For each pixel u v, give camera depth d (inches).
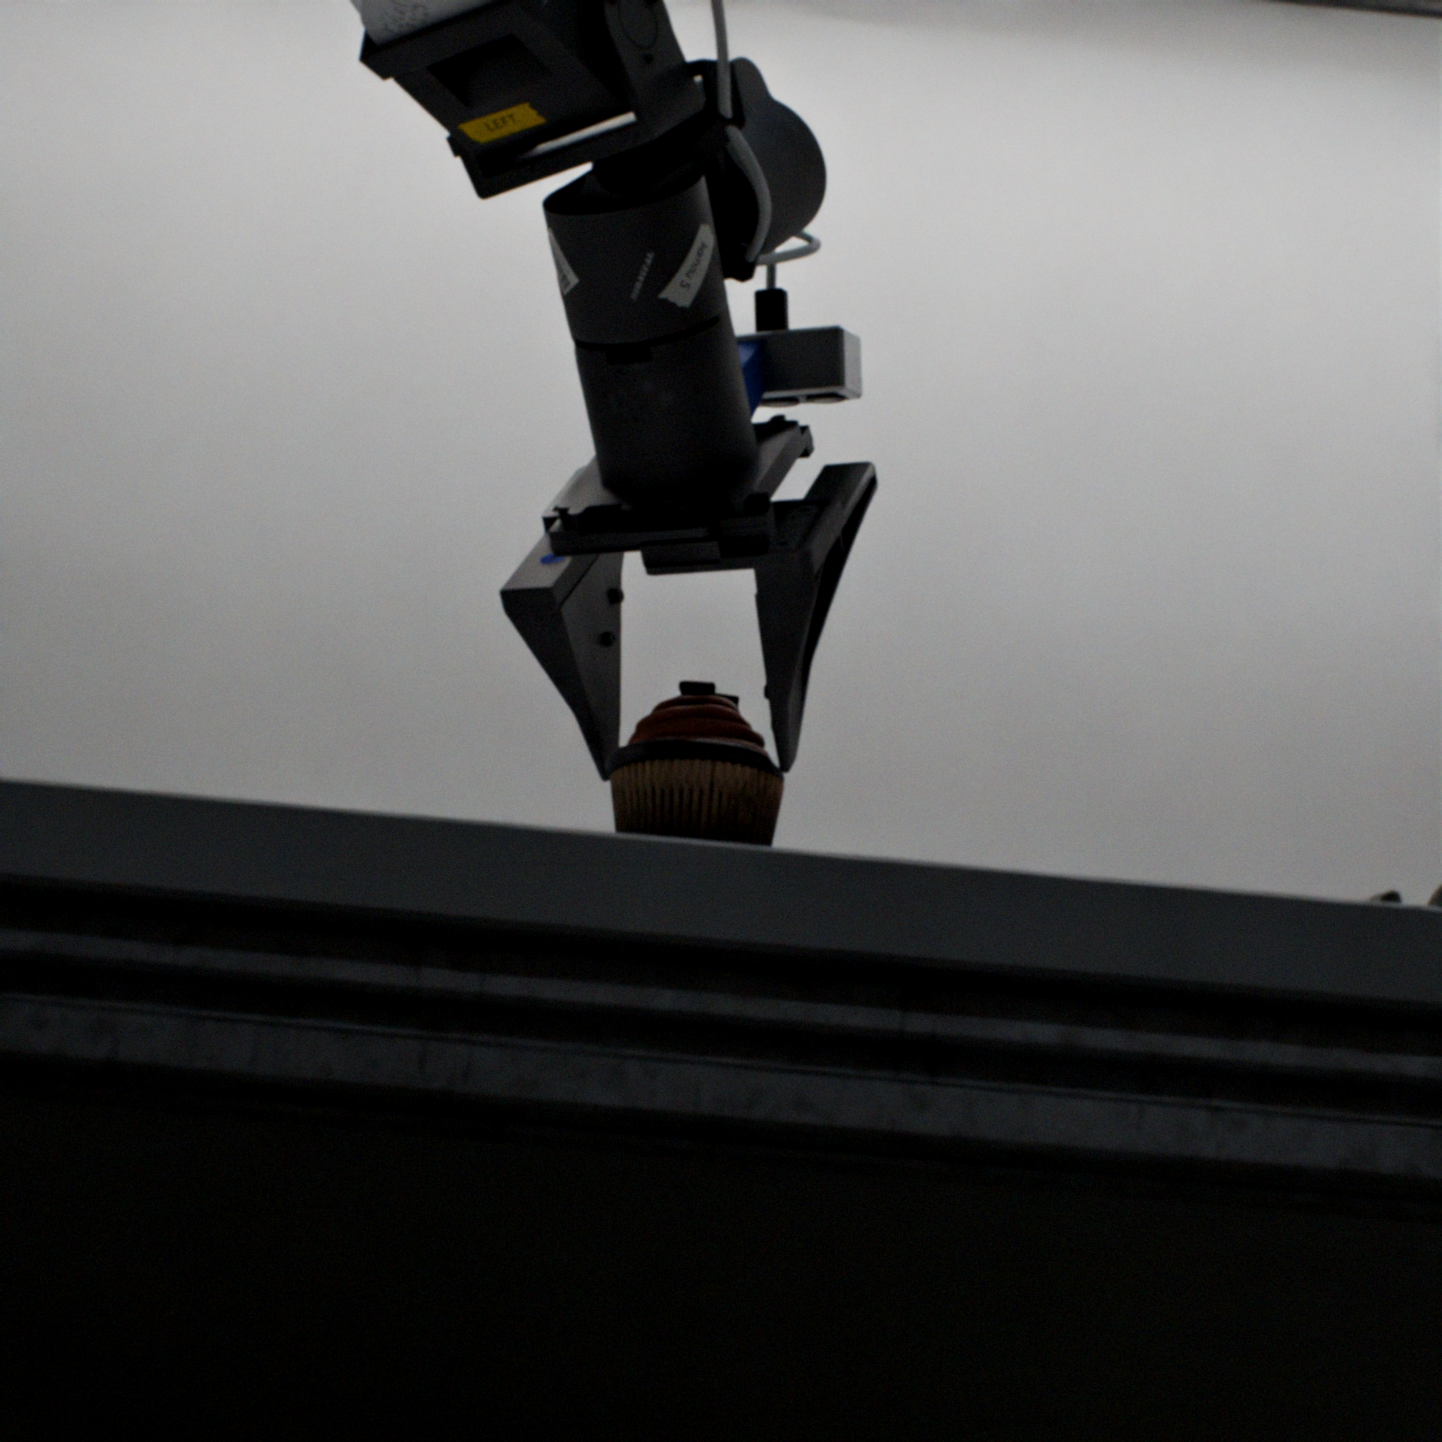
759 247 44.63
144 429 71.65
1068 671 70.62
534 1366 44.13
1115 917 26.48
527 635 45.45
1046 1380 42.23
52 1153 34.83
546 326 73.09
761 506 44.26
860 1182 33.14
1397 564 71.97
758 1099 26.18
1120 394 73.18
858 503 46.83
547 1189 34.49
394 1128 27.11
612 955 26.59
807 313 73.54
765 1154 26.94
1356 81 76.60
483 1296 40.01
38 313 72.58
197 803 26.45
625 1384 44.85
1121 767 69.85
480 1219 36.07
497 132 43.61
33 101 74.60
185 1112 27.18
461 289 73.33
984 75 76.12
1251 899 26.60
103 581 70.26
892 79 75.95
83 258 73.15
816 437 72.40
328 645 69.98
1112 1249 35.05
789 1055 26.65
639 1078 26.19
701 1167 33.07
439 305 73.15
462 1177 34.30
